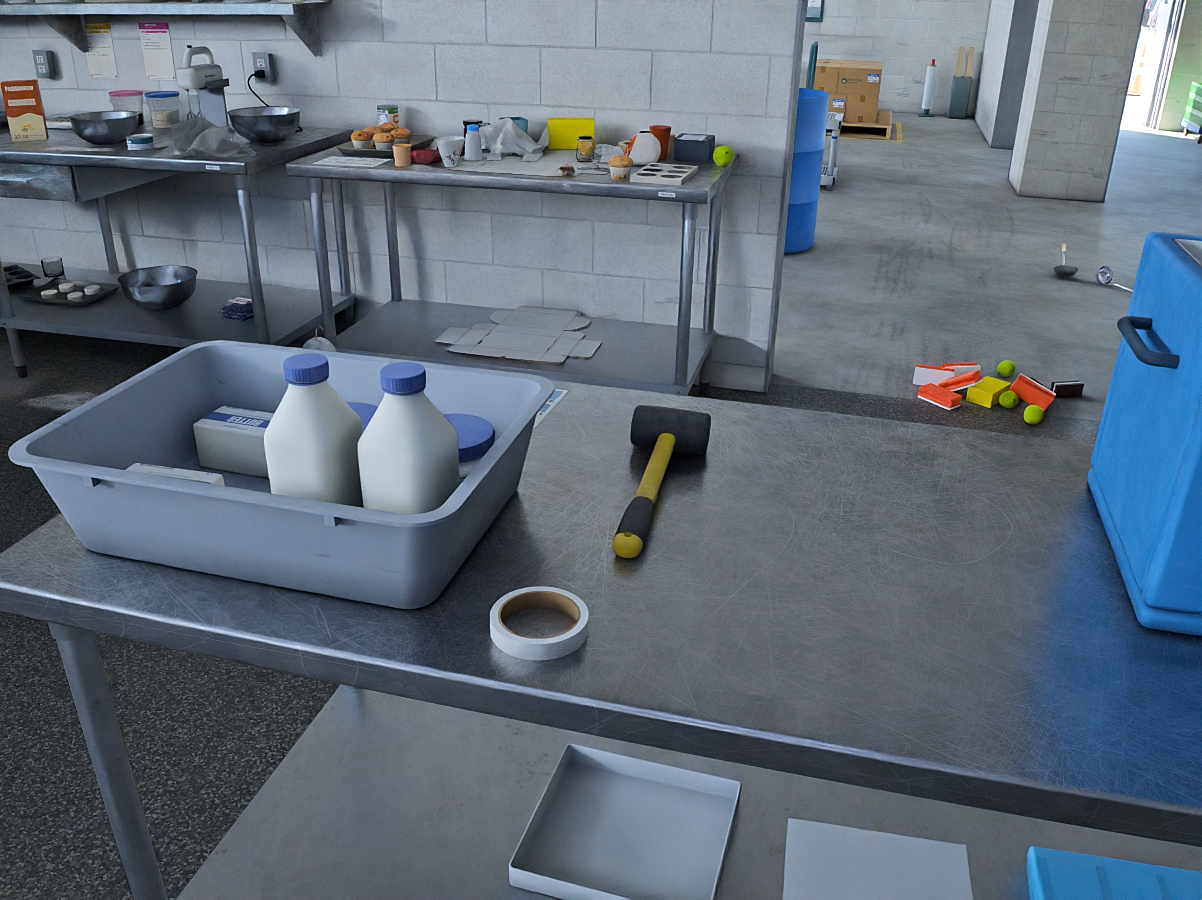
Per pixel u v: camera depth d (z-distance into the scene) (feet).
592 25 11.266
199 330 12.010
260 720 7.056
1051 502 4.032
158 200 13.757
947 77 36.802
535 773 5.522
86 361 13.301
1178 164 28.989
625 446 4.448
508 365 11.076
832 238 19.806
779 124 11.199
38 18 13.035
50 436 3.518
